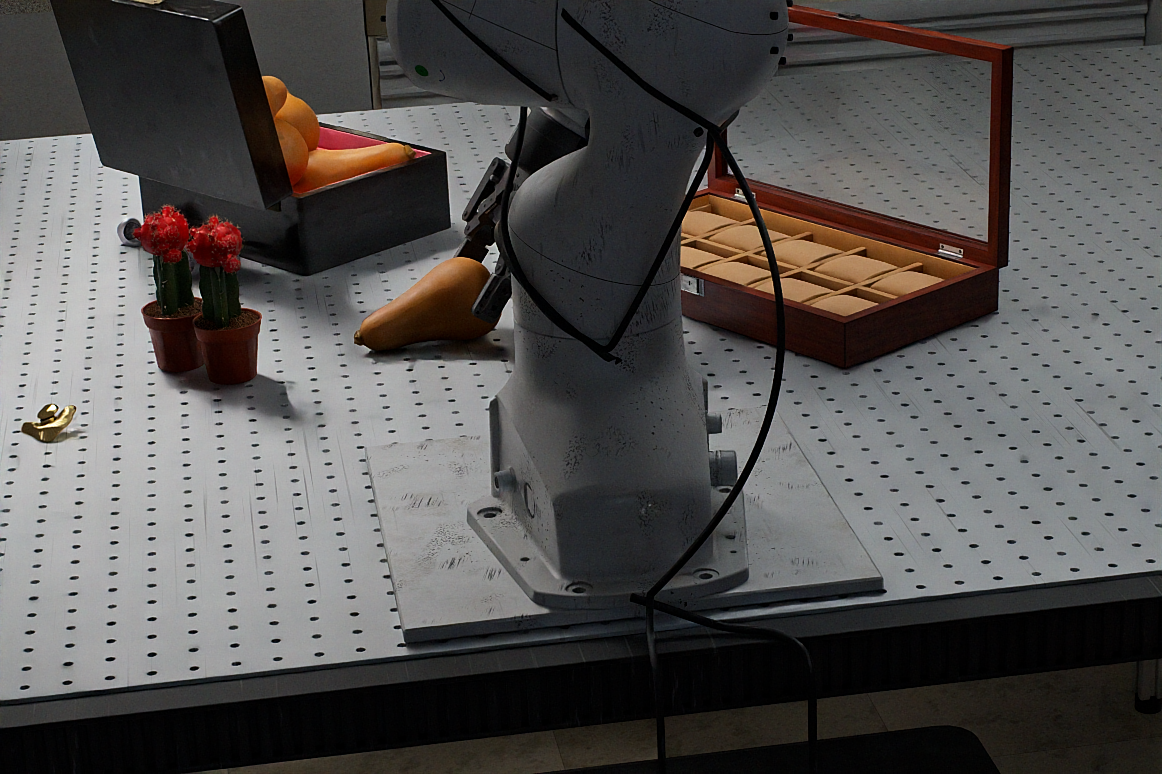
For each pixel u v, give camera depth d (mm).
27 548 1694
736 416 1833
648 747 3099
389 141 2341
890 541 1645
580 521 1556
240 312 1979
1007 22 3270
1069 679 3215
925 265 2080
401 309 2009
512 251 1598
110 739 1480
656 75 1512
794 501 1687
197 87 2136
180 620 1581
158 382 1979
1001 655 1561
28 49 3099
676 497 1562
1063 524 1658
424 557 1629
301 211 2188
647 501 1557
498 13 1530
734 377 1935
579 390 1593
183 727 1485
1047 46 3302
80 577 1647
